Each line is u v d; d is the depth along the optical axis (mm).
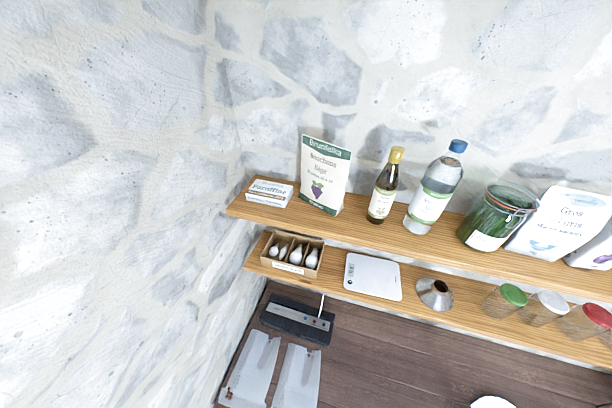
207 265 688
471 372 1021
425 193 525
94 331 387
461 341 1120
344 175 567
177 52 438
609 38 384
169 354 595
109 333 415
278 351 1052
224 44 551
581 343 702
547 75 434
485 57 441
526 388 983
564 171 536
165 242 505
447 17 419
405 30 446
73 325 353
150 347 523
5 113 245
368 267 866
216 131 603
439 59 462
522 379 1008
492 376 1012
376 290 793
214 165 624
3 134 246
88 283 362
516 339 703
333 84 545
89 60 307
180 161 501
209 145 586
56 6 266
